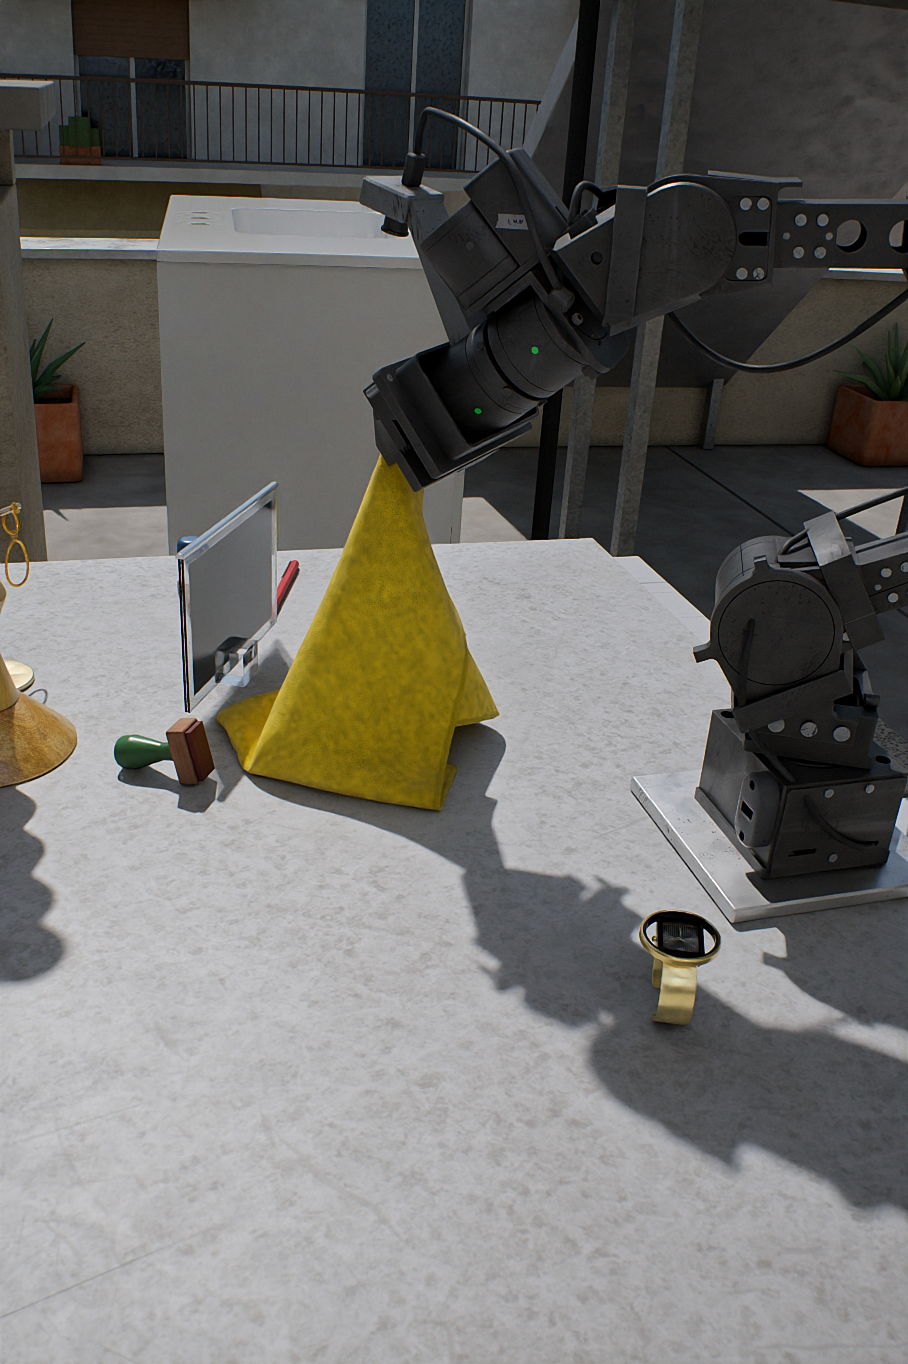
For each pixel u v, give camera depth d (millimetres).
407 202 682
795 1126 565
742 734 743
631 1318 469
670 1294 480
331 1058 587
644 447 2601
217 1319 458
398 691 804
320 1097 564
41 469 3588
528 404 689
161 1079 568
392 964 653
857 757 714
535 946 674
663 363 4127
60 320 3680
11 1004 605
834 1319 473
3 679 801
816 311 4322
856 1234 511
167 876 710
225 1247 487
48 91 1979
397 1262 487
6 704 803
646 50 2658
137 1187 511
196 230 2148
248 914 684
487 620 1073
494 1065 590
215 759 833
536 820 789
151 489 3621
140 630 1011
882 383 4360
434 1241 497
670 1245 501
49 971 630
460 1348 454
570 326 642
